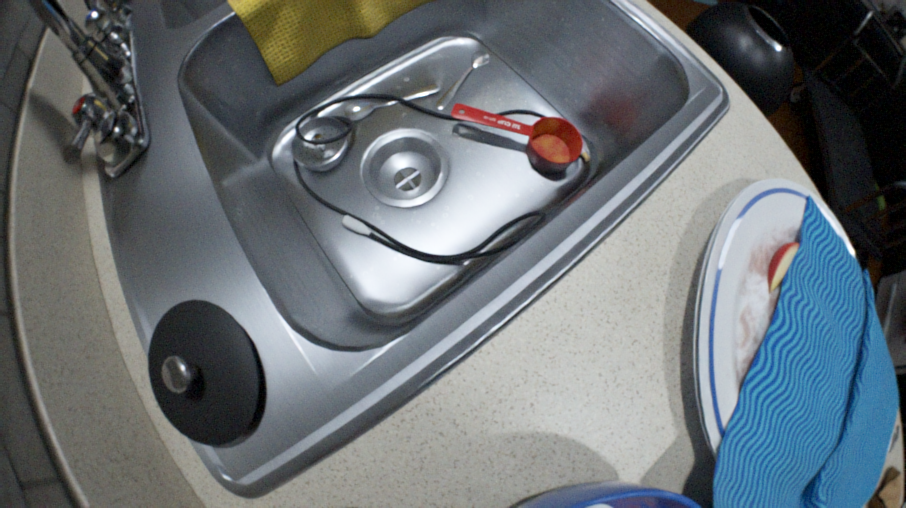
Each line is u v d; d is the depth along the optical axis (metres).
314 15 0.348
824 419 0.165
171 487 0.138
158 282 0.197
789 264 0.212
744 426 0.167
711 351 0.182
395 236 0.427
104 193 0.212
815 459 0.151
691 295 0.220
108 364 0.157
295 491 0.168
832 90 1.281
